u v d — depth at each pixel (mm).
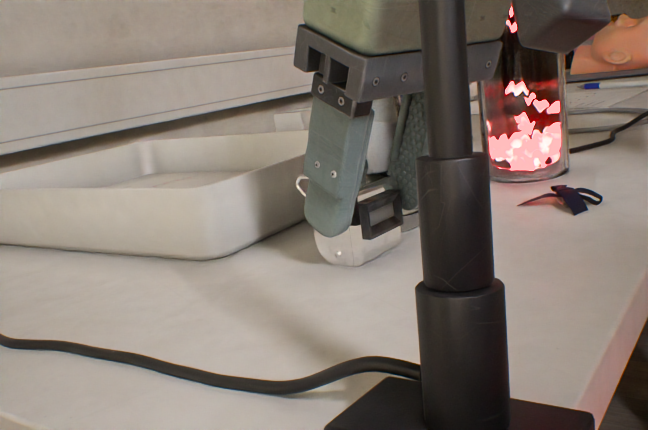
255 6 1097
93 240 466
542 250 349
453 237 168
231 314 320
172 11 950
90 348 290
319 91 315
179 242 415
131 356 276
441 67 164
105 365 281
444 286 172
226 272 388
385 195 363
